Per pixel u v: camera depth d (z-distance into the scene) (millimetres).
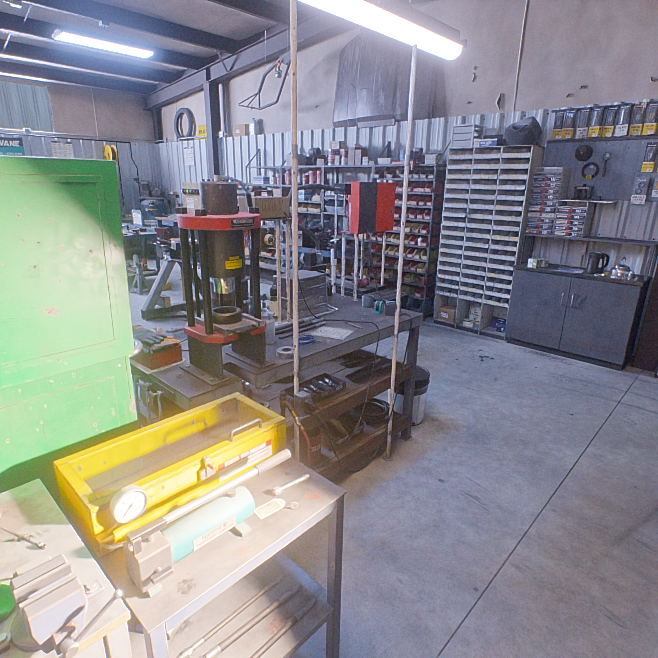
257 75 7583
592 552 2159
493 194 4941
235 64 7543
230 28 6923
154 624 934
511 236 4799
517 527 2308
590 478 2704
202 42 7071
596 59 4317
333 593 1443
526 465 2819
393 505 2451
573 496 2545
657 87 4059
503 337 5057
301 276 2675
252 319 1912
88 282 1253
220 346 1777
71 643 743
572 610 1862
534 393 3794
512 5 4719
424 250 5589
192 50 7755
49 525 1060
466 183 5064
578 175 4472
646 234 4209
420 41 2120
